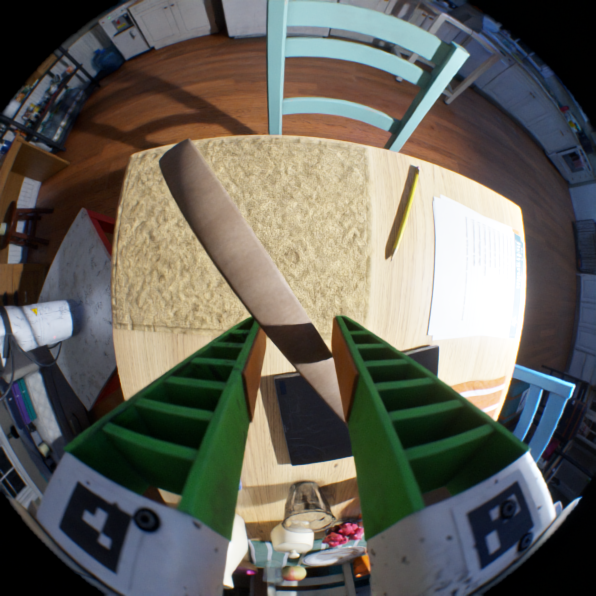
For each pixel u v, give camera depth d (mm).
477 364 317
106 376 394
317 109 427
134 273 270
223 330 284
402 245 289
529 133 965
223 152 261
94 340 385
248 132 957
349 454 306
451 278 296
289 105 407
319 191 273
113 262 266
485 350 316
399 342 302
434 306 299
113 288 269
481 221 291
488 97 916
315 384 98
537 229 1103
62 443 638
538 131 759
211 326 283
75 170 880
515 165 1037
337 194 275
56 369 774
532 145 1018
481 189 287
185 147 73
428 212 287
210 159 261
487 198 289
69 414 799
